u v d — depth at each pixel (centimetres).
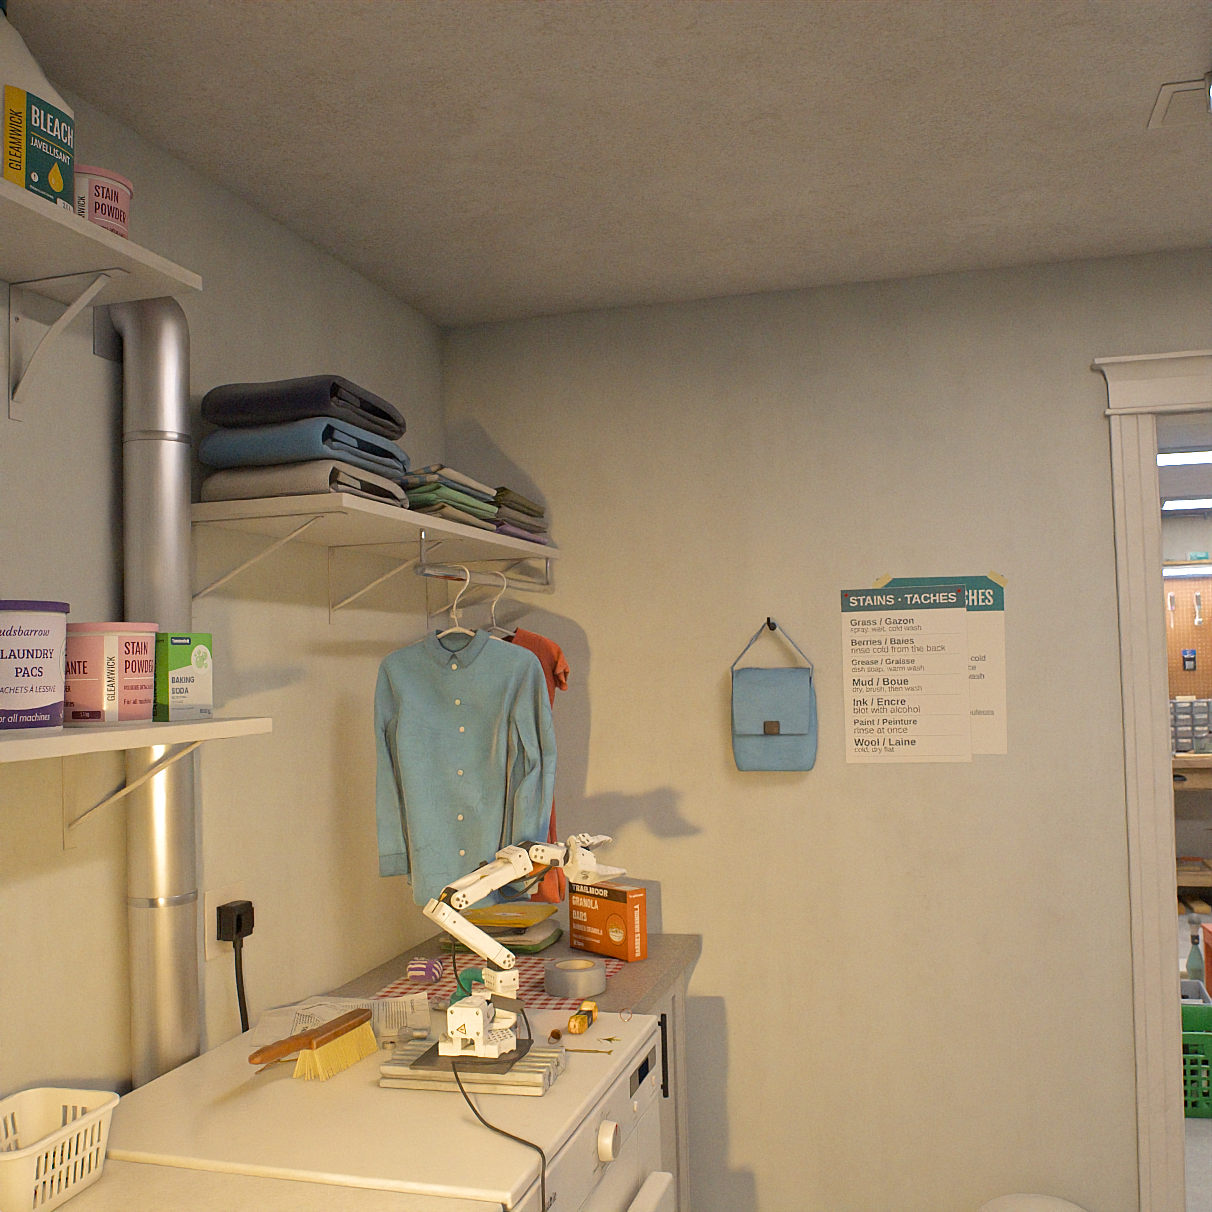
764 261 263.9
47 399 170.2
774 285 281.2
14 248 150.2
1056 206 234.5
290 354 235.4
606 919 259.9
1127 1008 259.2
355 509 191.8
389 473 214.7
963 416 273.1
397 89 180.0
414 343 291.5
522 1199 133.9
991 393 271.6
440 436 304.7
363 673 260.0
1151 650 259.5
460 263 259.7
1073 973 262.5
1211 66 178.0
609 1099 166.7
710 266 266.4
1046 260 267.2
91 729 142.8
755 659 283.9
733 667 282.9
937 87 183.8
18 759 122.5
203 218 208.5
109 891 178.8
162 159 197.7
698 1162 283.3
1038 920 264.9
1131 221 243.4
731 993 282.6
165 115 185.6
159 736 144.9
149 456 180.5
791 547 282.6
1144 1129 255.4
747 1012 281.5
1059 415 267.5
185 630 182.7
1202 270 260.4
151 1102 160.1
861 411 279.3
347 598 254.3
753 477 285.6
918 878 272.2
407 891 276.3
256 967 215.6
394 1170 136.7
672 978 251.7
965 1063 267.9
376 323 272.1
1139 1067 256.2
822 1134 275.8
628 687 292.0
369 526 215.0
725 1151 281.7
